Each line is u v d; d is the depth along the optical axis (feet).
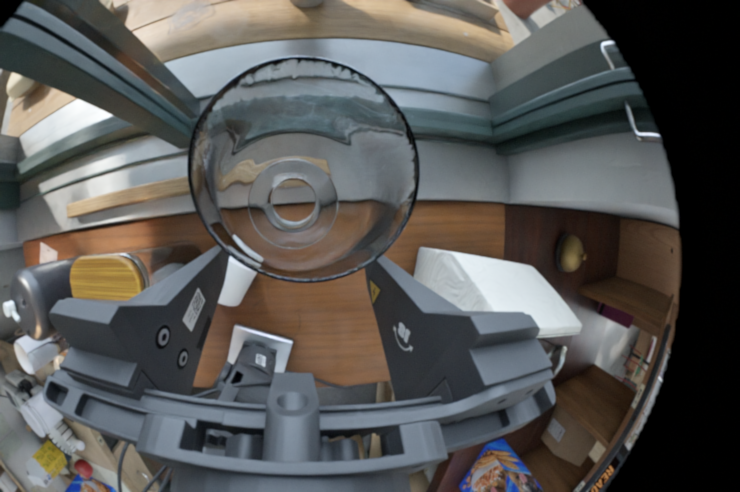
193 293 0.296
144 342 0.204
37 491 1.109
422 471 2.719
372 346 1.222
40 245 1.141
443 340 0.211
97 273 0.636
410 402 0.200
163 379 0.234
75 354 0.181
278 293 1.175
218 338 1.220
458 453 1.523
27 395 1.350
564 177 0.663
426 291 0.283
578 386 1.280
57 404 0.169
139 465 2.178
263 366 1.011
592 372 1.322
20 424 1.547
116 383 0.169
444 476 1.585
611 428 0.583
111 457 1.763
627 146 0.281
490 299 0.621
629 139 0.258
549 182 0.757
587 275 1.255
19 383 1.359
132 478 1.953
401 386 0.289
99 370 0.174
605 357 4.937
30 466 1.036
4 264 1.913
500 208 1.093
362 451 4.345
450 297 0.820
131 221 1.124
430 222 1.113
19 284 0.660
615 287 1.027
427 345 0.238
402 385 0.287
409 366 0.272
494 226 1.111
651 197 0.211
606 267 1.242
